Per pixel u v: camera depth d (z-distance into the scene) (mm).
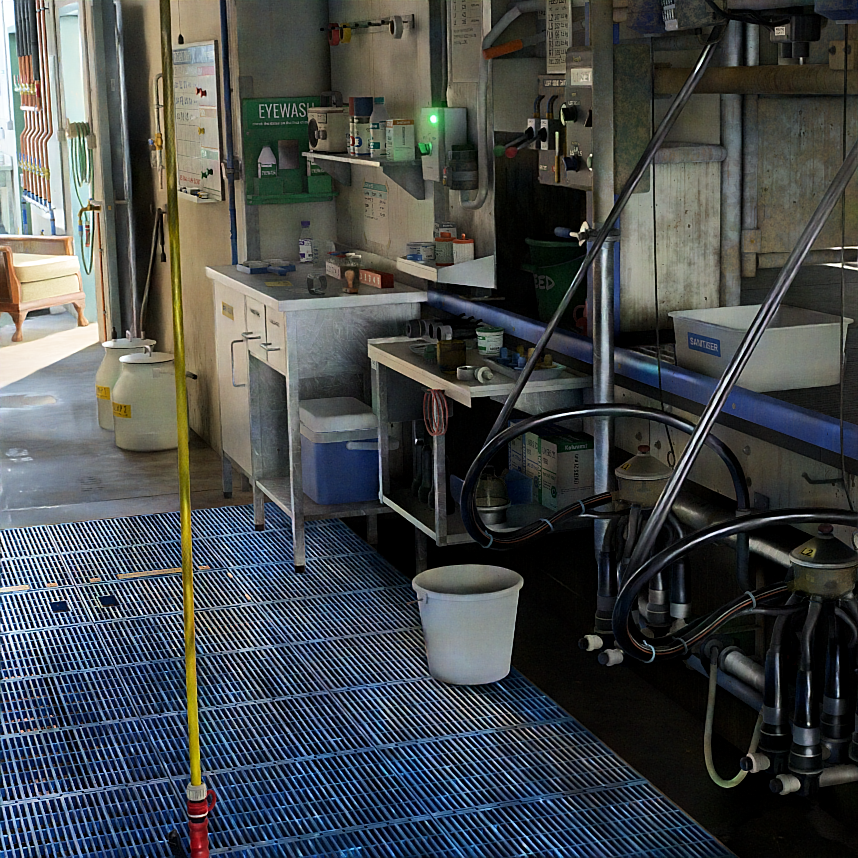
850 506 3156
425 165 5359
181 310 2412
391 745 4182
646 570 2862
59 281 11259
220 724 4349
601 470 4260
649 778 4246
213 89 6886
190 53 7263
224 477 6671
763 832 3930
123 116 9175
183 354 2424
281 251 6656
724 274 4741
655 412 3600
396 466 6967
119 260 8553
